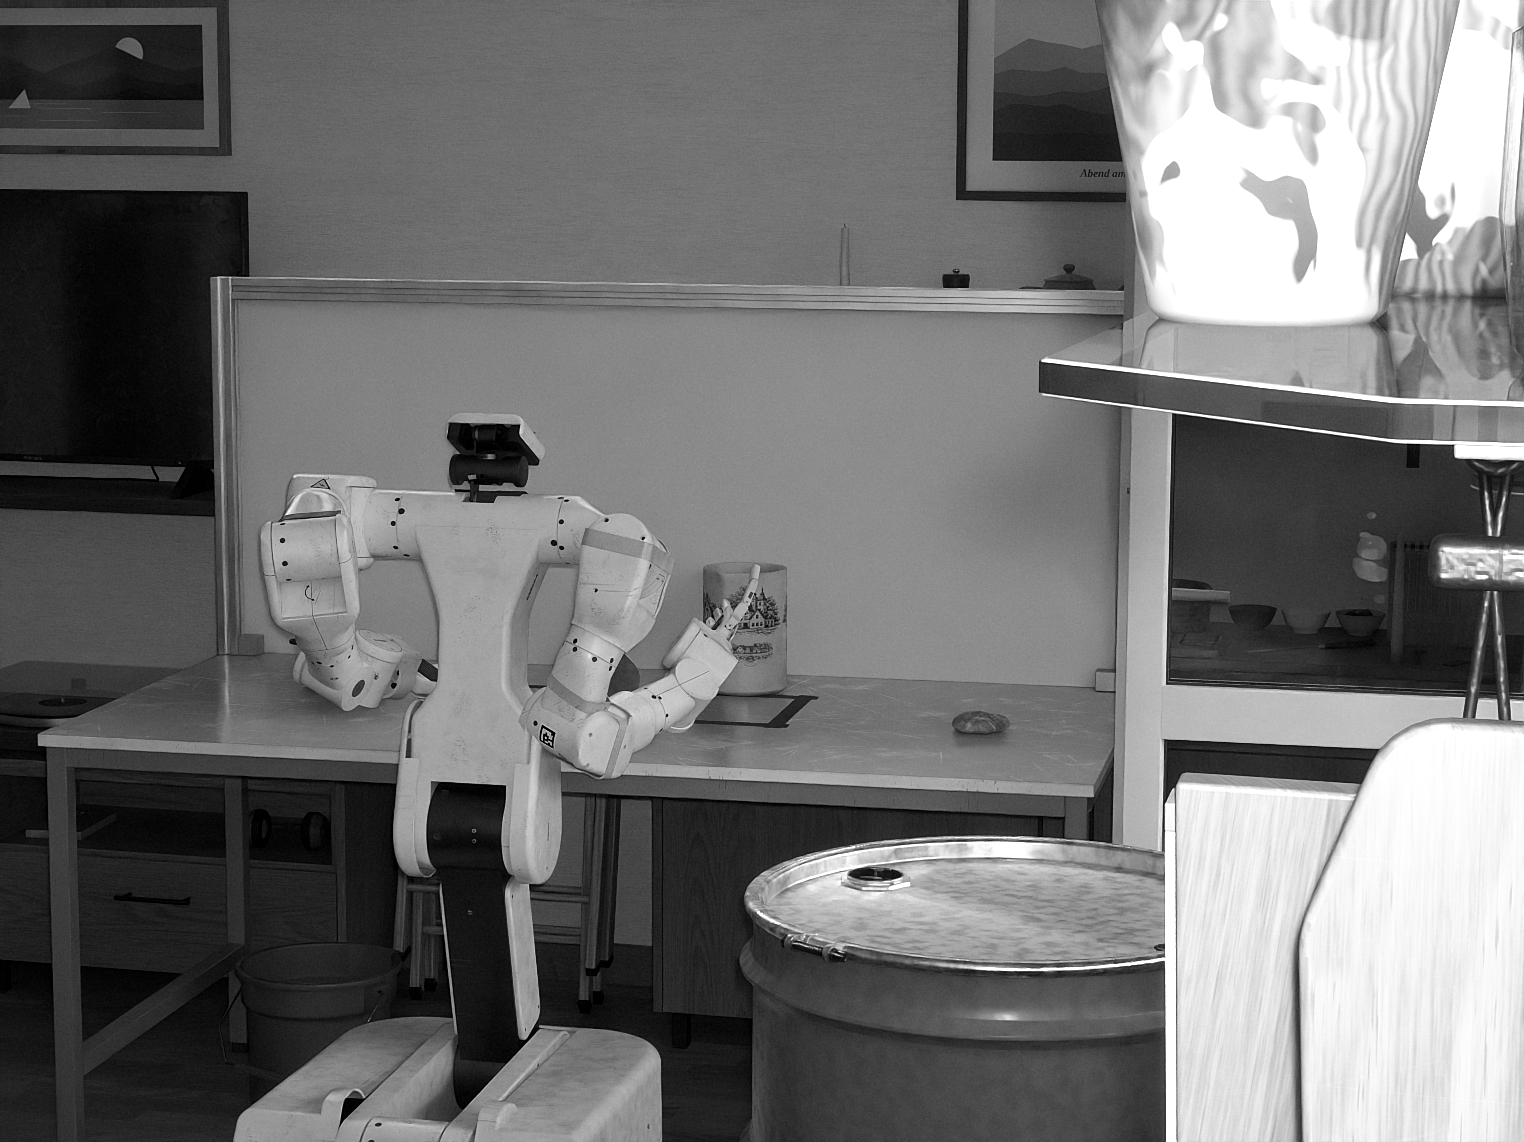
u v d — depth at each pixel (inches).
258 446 231.48
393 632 231.33
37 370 253.27
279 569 172.22
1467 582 31.21
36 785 256.60
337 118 252.15
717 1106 224.46
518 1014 186.27
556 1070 183.41
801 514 223.70
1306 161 28.33
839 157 242.36
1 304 253.26
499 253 250.31
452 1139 172.26
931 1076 137.02
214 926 245.37
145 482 259.22
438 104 249.86
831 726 206.39
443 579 181.97
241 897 234.87
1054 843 158.40
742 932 234.30
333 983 218.61
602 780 195.37
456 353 227.33
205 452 250.59
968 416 220.23
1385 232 28.95
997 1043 135.67
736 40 243.11
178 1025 243.80
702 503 225.10
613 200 247.35
